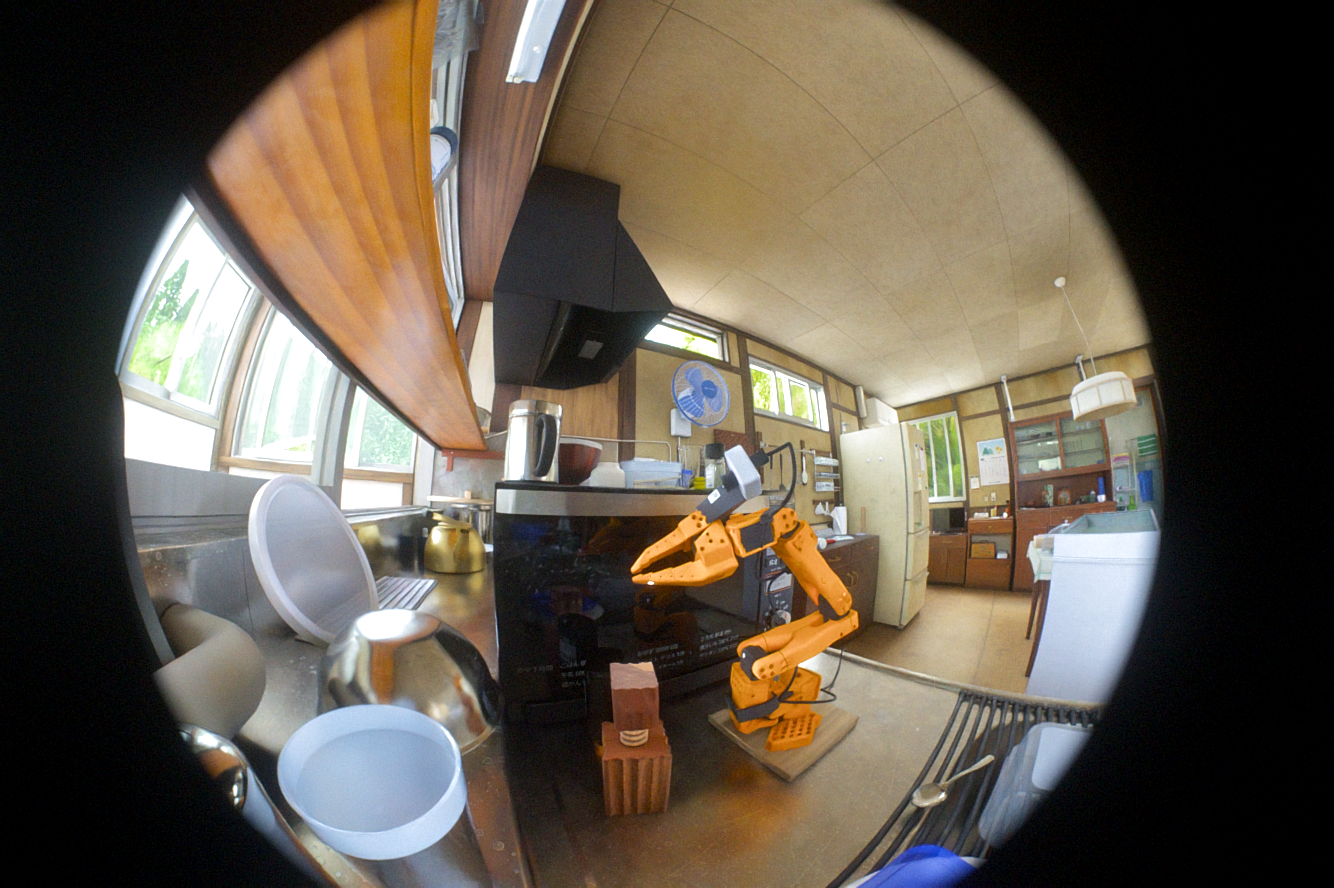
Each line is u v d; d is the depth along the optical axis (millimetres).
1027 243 475
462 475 1278
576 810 166
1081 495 954
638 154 809
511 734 266
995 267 765
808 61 305
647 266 938
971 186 447
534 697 298
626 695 193
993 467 2095
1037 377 1469
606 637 348
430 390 546
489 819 84
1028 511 1447
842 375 2718
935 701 216
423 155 112
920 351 1934
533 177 792
